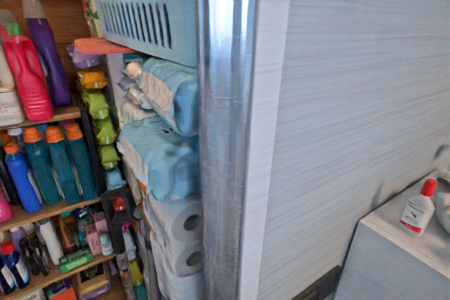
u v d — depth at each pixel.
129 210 0.811
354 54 0.314
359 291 0.573
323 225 0.455
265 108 0.262
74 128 0.876
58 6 0.985
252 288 0.395
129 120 0.731
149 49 0.558
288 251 0.418
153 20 0.544
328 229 0.474
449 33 0.439
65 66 1.070
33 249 0.985
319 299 0.559
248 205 0.309
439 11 0.390
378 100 0.391
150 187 0.450
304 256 0.461
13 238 1.023
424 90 0.473
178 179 0.478
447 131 0.651
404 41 0.367
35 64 0.743
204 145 0.360
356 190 0.476
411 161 0.586
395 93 0.413
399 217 0.542
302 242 0.434
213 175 0.363
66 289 1.241
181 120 0.445
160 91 0.473
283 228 0.381
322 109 0.321
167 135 0.507
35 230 1.146
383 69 0.365
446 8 0.398
